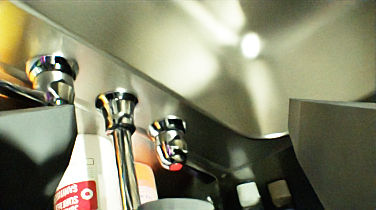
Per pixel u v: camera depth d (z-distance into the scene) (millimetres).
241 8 828
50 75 554
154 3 733
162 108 688
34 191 126
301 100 142
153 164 815
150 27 694
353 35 799
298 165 910
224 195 961
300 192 1012
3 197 111
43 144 130
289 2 835
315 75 815
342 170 118
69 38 550
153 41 683
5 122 111
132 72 616
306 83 820
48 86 546
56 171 139
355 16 807
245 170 890
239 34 868
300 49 848
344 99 773
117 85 631
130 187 576
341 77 788
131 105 644
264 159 868
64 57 567
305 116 138
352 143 112
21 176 119
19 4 503
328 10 832
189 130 746
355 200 113
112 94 634
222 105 767
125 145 608
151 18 709
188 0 783
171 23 753
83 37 559
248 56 878
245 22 855
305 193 1020
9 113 118
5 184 112
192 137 764
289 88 836
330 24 829
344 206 119
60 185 668
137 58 629
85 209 638
